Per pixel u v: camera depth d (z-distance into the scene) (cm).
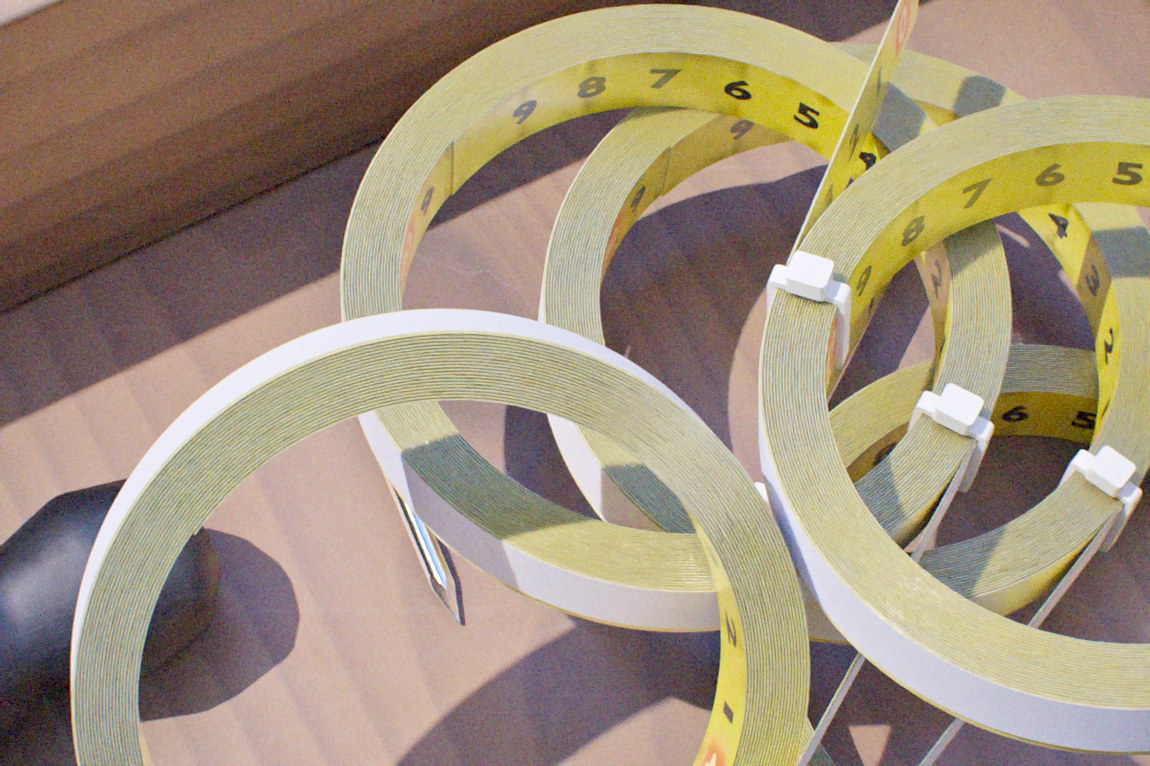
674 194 41.5
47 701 38.0
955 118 38.9
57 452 39.7
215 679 38.1
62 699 38.0
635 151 38.1
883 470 34.6
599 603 34.3
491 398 31.3
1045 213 39.0
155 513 31.0
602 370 31.5
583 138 42.0
